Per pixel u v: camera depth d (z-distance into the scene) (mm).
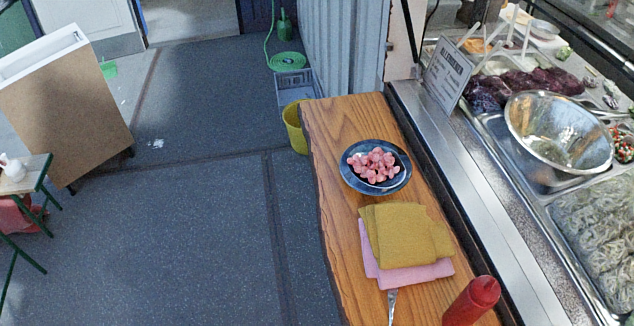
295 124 2232
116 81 2778
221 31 3455
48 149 1582
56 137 1601
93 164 1862
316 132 969
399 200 788
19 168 1298
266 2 3252
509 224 711
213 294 1445
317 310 1412
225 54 3091
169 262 1553
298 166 2077
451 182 807
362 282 638
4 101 1288
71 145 1696
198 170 2032
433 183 855
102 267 1483
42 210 1534
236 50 3145
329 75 2184
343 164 833
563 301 556
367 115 1027
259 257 1610
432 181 859
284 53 3061
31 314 1207
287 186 1959
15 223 1419
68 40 1806
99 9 2729
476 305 449
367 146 886
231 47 3190
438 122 978
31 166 1392
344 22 1611
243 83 2735
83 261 1492
